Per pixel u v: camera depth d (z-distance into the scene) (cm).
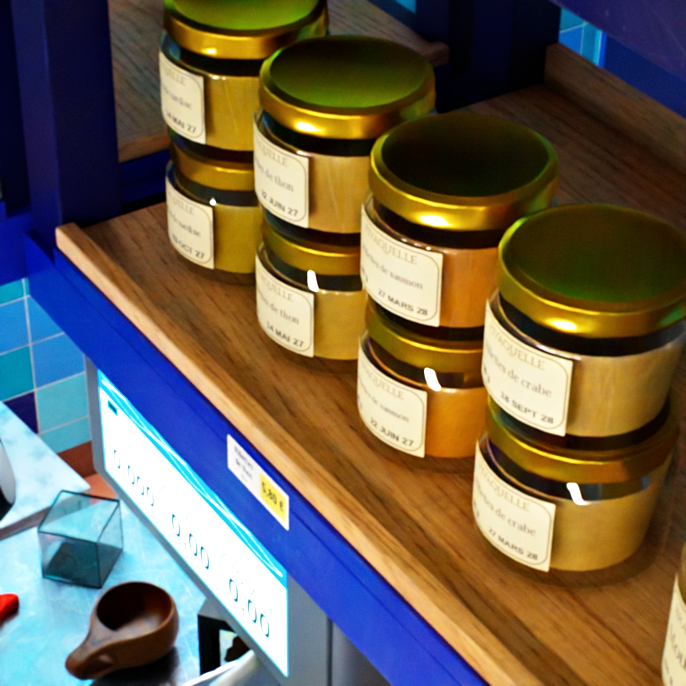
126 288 97.6
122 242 102.2
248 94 92.2
